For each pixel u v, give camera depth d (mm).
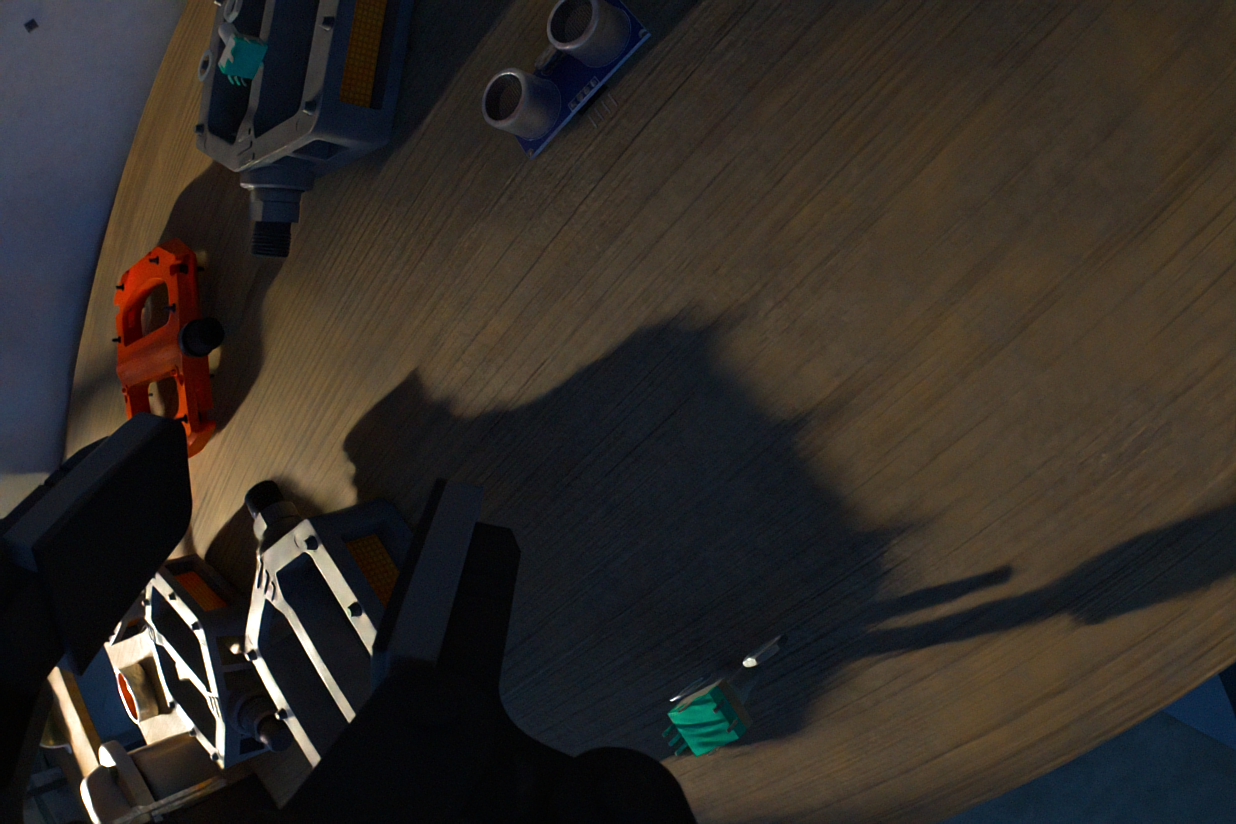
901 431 134
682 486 165
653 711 179
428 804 52
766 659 159
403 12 188
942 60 117
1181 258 97
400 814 51
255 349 269
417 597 76
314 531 200
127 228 354
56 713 651
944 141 120
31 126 309
